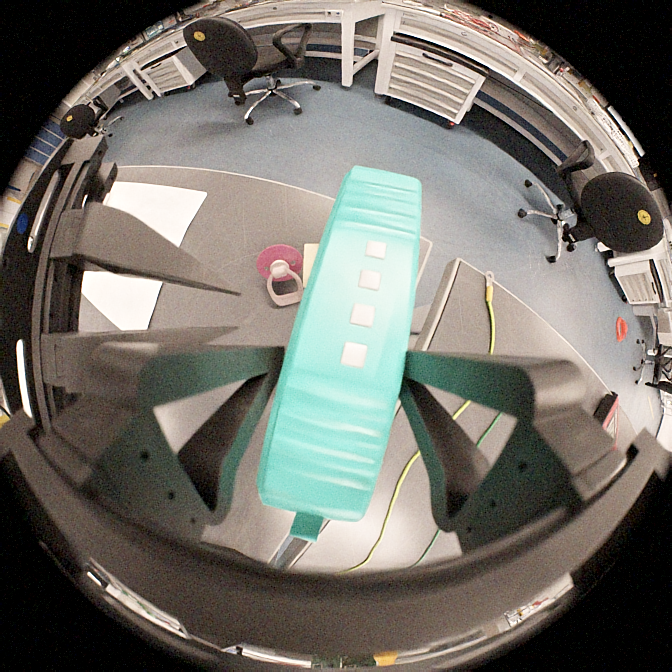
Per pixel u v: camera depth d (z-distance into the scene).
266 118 1.017
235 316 0.216
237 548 0.231
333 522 0.224
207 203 0.212
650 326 0.947
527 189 0.993
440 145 1.002
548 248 1.009
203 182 0.211
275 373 0.093
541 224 1.003
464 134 0.989
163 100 1.003
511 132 0.963
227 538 0.231
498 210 1.013
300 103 1.006
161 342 0.068
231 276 0.215
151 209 0.211
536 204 0.996
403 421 0.217
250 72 0.586
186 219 0.211
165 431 0.224
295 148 1.027
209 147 1.033
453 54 0.389
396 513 0.222
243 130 1.024
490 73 0.582
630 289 0.773
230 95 0.735
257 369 0.074
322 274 0.091
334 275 0.091
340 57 0.836
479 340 0.211
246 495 0.225
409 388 0.080
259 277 0.214
